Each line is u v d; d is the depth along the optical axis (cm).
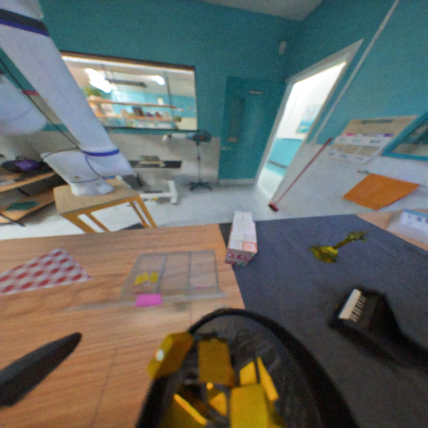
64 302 26.3
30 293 27.5
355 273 34.3
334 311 26.5
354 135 109.0
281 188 208.7
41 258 34.7
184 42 146.5
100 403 16.8
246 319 24.5
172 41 144.8
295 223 52.8
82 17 126.4
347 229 50.6
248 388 14.5
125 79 505.3
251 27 145.2
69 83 41.7
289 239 44.5
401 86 83.6
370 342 18.6
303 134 287.4
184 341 16.2
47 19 124.6
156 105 344.3
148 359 20.2
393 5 82.7
